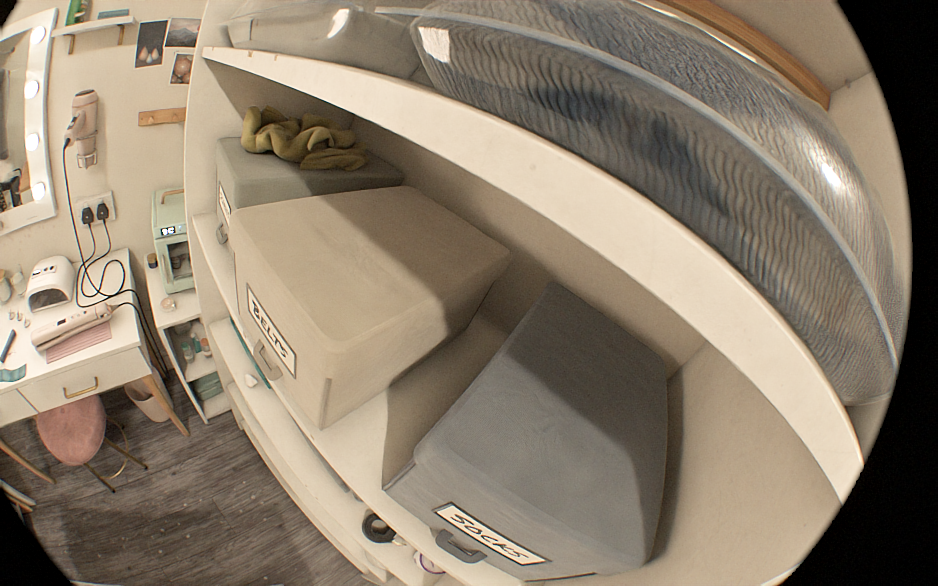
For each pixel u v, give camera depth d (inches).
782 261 2.06
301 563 25.69
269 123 17.46
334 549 29.69
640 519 4.90
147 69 18.76
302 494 25.32
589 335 12.06
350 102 4.62
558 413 8.01
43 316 13.24
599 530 4.70
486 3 3.85
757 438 4.00
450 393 15.13
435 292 11.17
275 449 28.67
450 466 6.10
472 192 20.09
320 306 8.72
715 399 7.78
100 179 20.57
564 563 5.27
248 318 12.91
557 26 3.37
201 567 17.33
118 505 16.65
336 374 8.37
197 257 21.46
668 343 13.52
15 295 10.79
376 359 10.54
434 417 13.61
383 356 10.89
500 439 6.82
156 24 16.00
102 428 17.58
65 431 12.15
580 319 12.91
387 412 13.08
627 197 2.49
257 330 12.36
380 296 10.01
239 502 30.17
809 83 3.79
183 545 18.82
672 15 2.66
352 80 4.48
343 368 8.37
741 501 2.83
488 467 6.05
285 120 18.24
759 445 3.71
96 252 23.67
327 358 7.89
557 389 8.87
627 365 11.04
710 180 2.71
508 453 6.50
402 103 3.95
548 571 5.80
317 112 22.70
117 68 15.50
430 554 7.77
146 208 28.09
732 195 2.51
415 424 12.98
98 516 11.98
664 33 2.59
